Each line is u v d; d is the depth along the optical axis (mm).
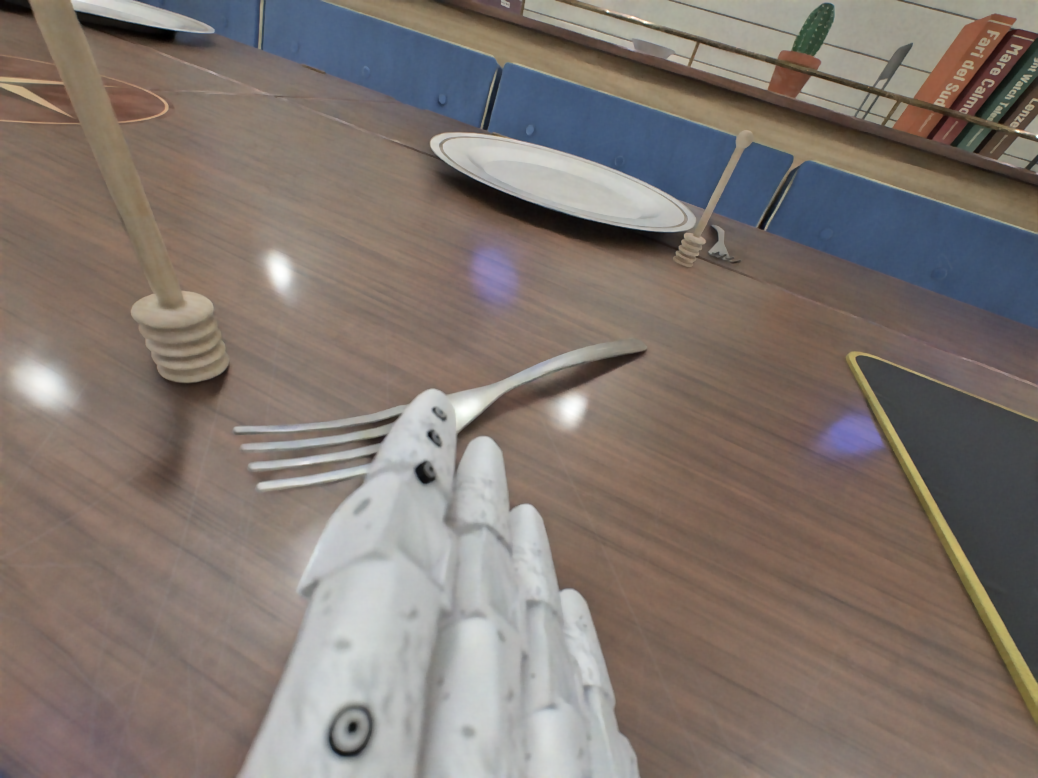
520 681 54
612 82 921
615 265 328
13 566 88
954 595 148
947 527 173
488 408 163
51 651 79
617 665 102
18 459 105
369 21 972
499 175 443
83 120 92
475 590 58
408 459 60
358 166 361
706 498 155
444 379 170
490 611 57
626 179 561
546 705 59
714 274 376
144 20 655
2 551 90
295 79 612
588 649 85
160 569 94
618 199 501
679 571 127
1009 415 284
